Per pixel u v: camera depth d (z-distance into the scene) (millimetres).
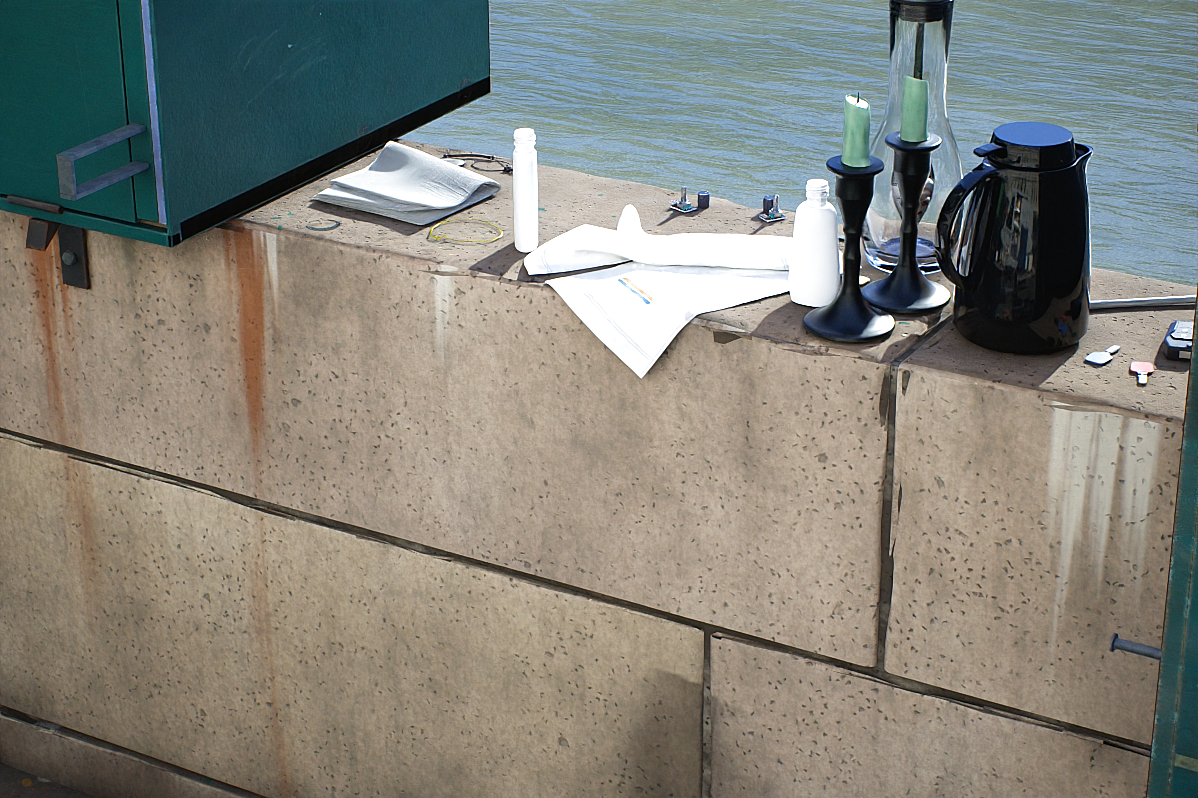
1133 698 2494
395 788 3086
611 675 2838
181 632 3183
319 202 2938
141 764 3312
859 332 2540
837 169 2486
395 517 2920
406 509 2907
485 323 2746
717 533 2687
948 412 2486
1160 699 2235
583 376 2703
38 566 3281
